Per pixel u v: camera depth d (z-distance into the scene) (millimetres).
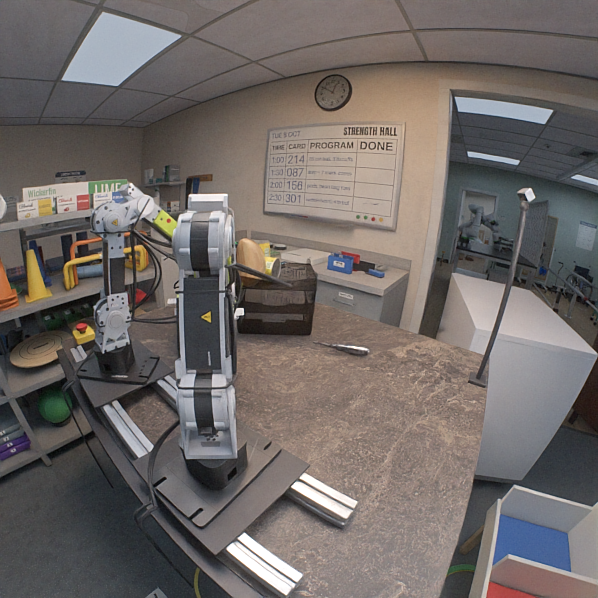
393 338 1021
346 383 757
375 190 1905
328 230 2238
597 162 2582
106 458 1196
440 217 1723
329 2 930
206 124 2686
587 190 4328
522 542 595
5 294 834
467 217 10198
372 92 1695
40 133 2236
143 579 670
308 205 2248
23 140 2086
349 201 2042
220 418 346
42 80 1252
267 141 2284
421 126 1598
